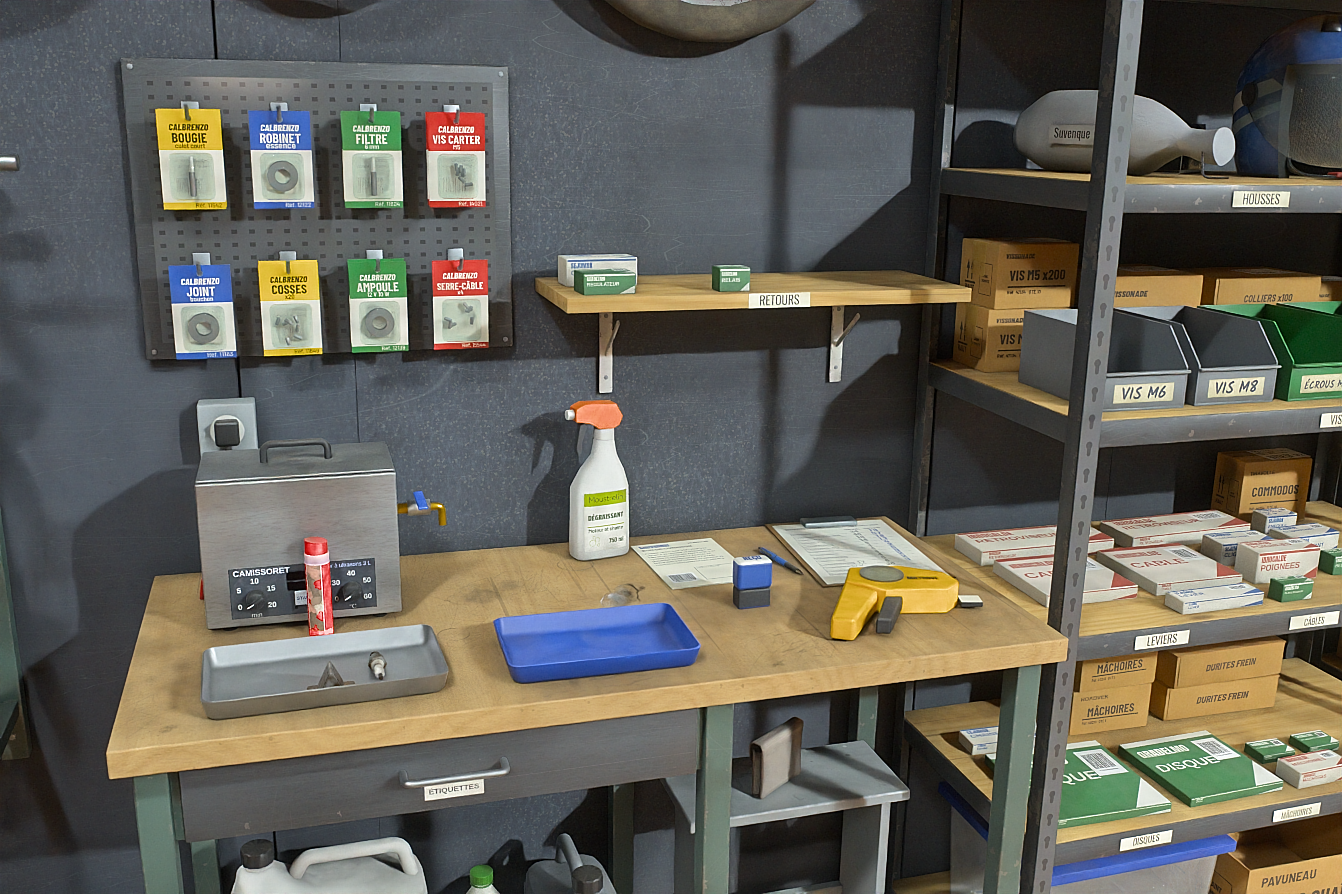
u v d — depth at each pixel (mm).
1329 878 2346
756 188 2113
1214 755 2244
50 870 2048
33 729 1983
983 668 1760
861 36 2100
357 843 2014
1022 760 1861
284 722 1505
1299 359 2116
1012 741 1846
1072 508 1834
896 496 2343
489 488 2107
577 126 1999
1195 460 2529
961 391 2128
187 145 1772
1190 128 1916
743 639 1772
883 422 2296
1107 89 1695
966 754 2275
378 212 1926
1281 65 1969
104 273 1849
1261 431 1906
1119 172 1716
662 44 2006
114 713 2015
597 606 1883
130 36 1780
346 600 1765
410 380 2022
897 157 2174
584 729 1627
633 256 1963
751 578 1869
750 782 2167
